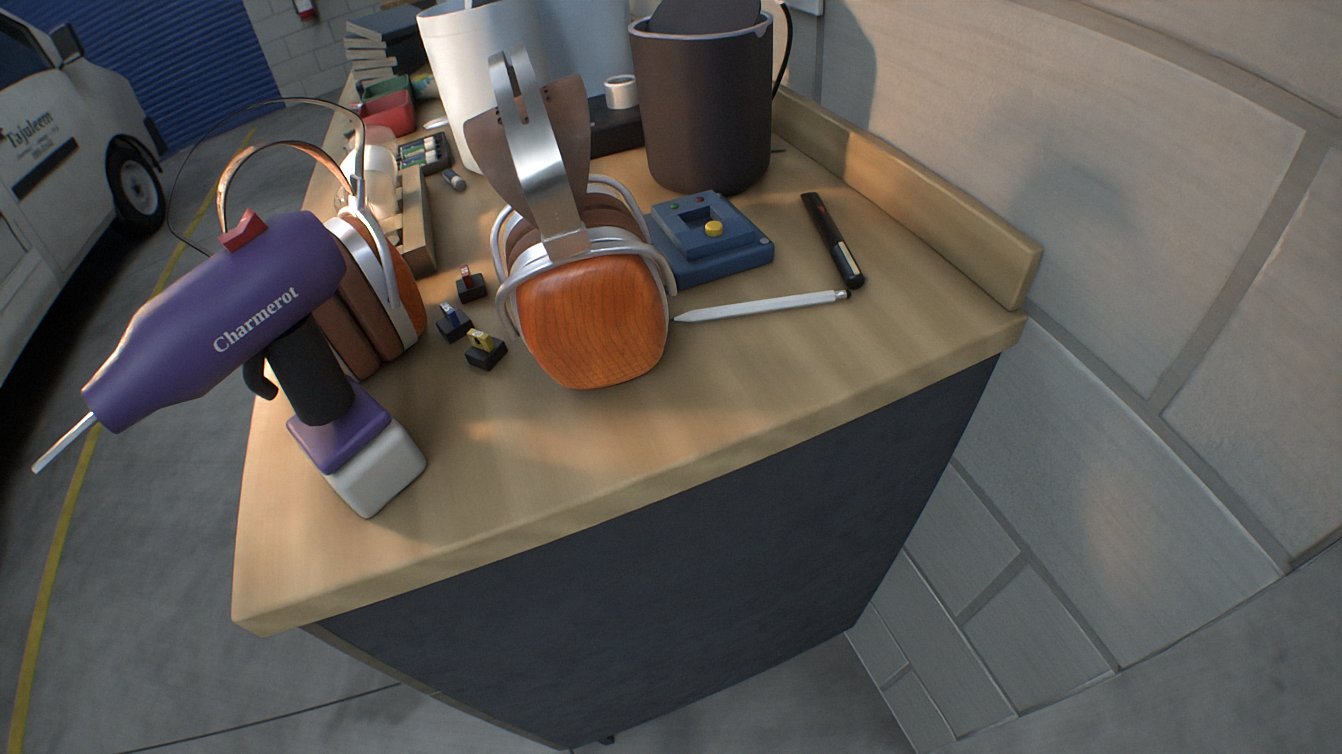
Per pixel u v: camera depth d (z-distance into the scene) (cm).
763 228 50.4
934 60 39.5
